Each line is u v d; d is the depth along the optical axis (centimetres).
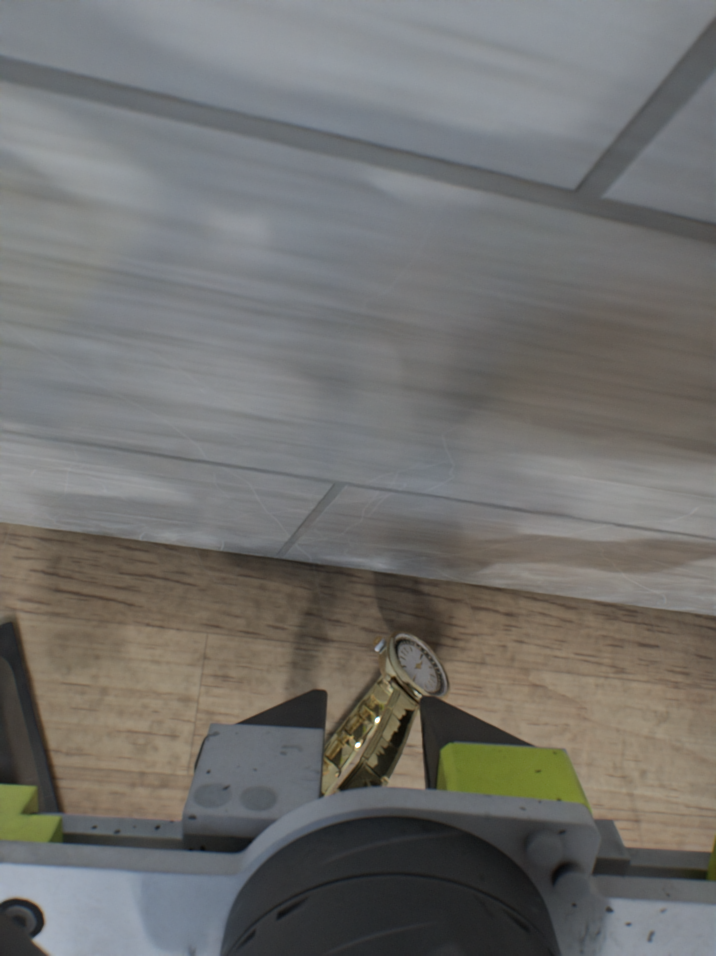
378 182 7.0
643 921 12.7
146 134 6.6
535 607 27.5
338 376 11.1
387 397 11.7
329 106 6.1
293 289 8.9
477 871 11.5
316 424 13.1
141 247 8.4
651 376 10.2
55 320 10.3
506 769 13.5
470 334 9.6
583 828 12.3
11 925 5.2
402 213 7.4
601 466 13.8
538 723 26.5
